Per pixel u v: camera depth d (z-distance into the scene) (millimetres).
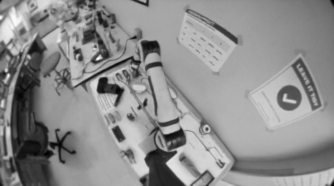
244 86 353
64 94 1372
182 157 549
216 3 258
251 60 280
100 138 1202
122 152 488
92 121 1289
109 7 1179
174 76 766
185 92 753
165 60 752
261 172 303
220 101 510
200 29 387
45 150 502
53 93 1319
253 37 231
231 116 485
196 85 614
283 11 96
